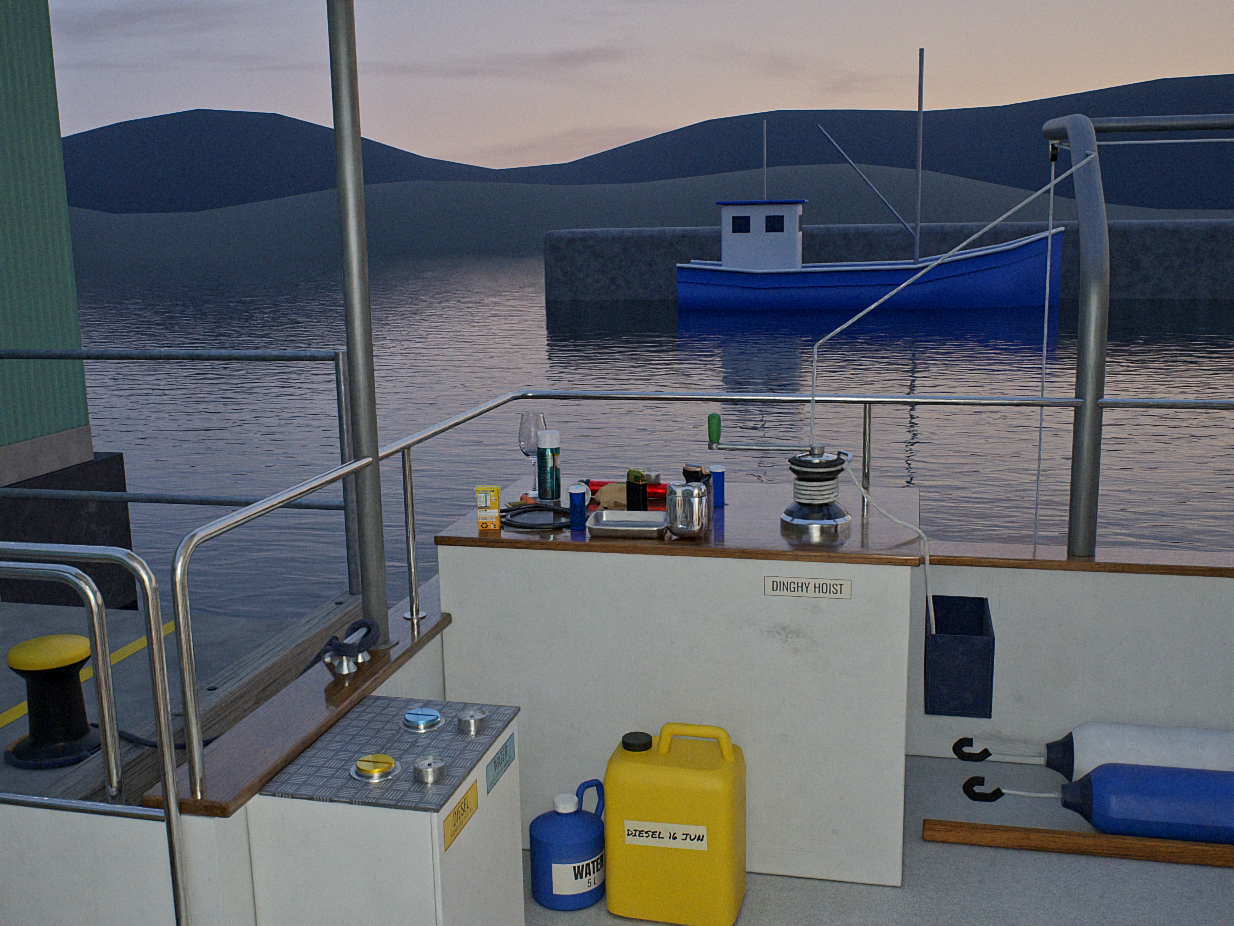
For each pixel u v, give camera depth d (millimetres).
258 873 2181
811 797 2915
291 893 2173
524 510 3190
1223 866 2963
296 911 2178
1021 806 3297
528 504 3206
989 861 3019
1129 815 3037
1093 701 3475
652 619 2920
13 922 2168
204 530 2085
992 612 3492
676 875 2739
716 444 3024
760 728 2911
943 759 3598
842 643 2825
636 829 2742
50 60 8026
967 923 2755
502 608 3004
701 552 2839
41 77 7953
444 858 2113
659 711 2962
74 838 2100
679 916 2757
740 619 2870
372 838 2112
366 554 2761
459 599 3026
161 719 2000
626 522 3072
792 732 2895
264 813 2153
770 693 2888
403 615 3024
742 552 2817
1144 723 3454
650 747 2804
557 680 3008
